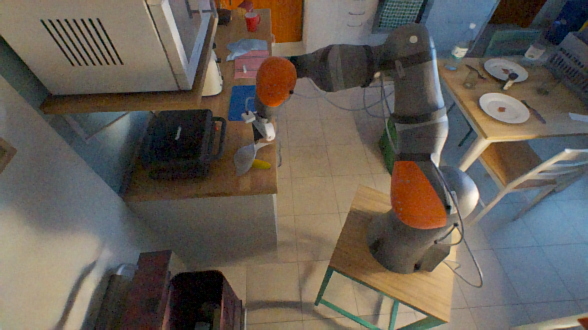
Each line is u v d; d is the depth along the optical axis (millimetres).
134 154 1123
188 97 714
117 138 1024
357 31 3053
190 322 1282
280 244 1834
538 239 1862
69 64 632
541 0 3474
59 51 606
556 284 1682
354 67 768
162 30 584
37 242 669
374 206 1161
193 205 1102
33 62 622
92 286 853
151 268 891
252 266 1743
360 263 1012
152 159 982
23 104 650
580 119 1525
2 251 585
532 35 2002
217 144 1188
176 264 1528
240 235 1369
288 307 1598
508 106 1585
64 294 743
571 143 2415
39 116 692
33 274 654
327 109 2687
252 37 1768
